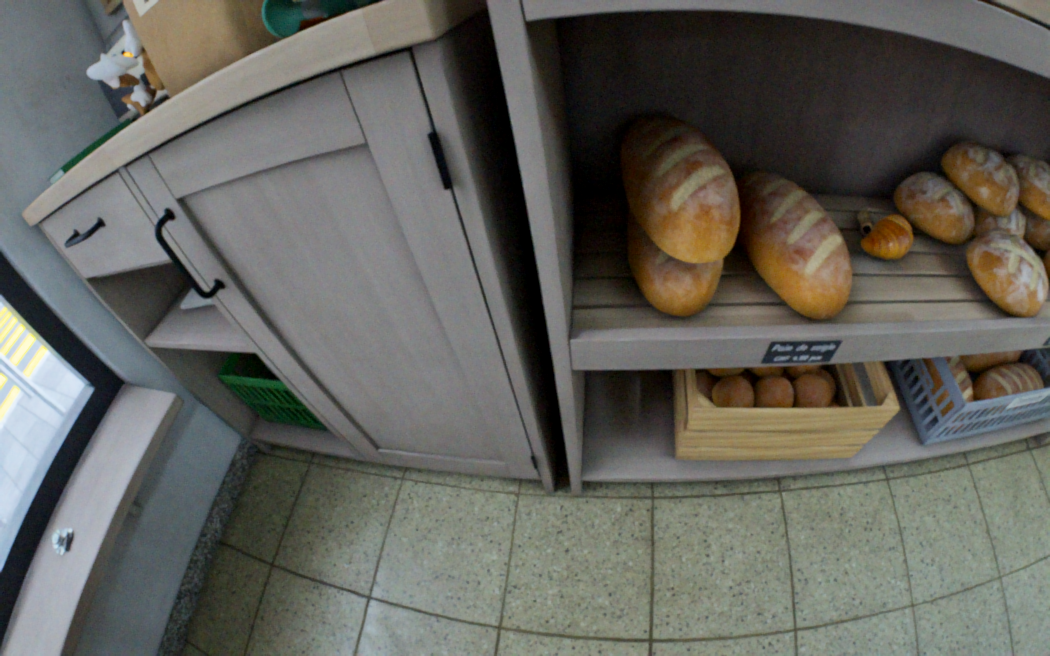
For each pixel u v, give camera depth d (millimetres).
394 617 712
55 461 517
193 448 854
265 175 351
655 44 488
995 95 333
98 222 415
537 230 350
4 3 280
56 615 336
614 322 487
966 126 397
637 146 449
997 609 344
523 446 680
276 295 490
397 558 806
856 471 695
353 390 647
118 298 631
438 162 306
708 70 497
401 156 313
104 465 557
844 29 386
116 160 321
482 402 585
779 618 555
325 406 700
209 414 919
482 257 382
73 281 560
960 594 415
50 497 488
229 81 256
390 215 370
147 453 575
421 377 576
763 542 668
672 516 760
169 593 684
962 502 536
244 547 858
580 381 699
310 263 435
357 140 307
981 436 530
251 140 314
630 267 513
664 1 199
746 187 506
